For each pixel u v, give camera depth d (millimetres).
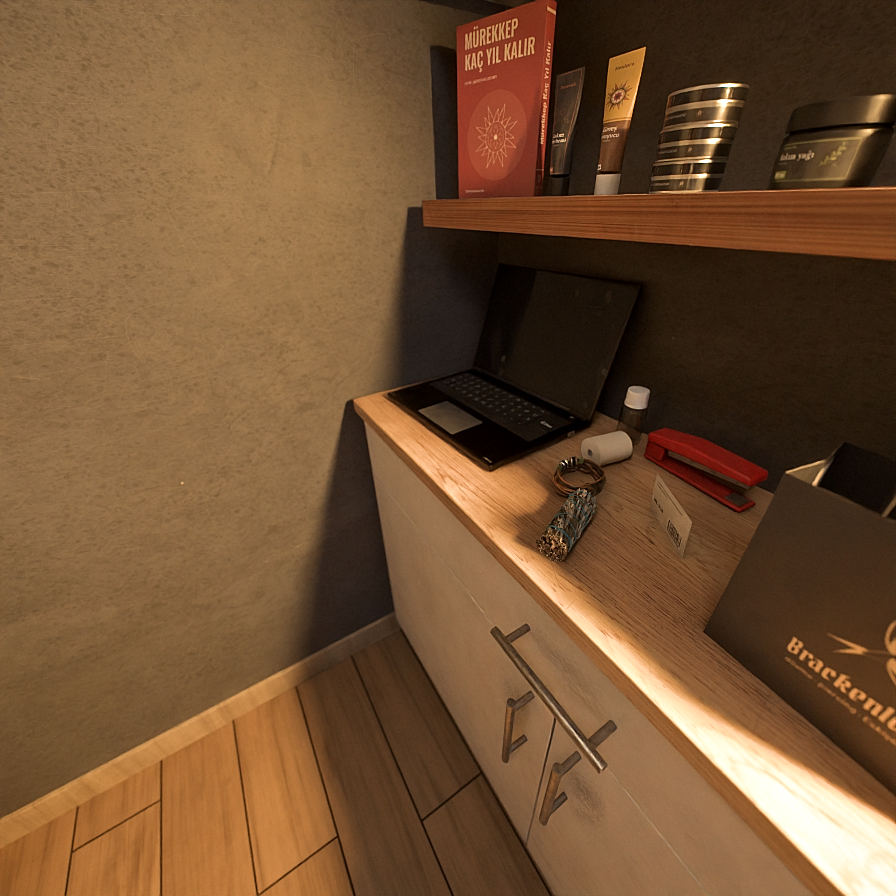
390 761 979
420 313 845
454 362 948
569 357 701
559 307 713
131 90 499
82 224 527
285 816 895
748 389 539
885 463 283
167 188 555
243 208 610
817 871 237
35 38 446
